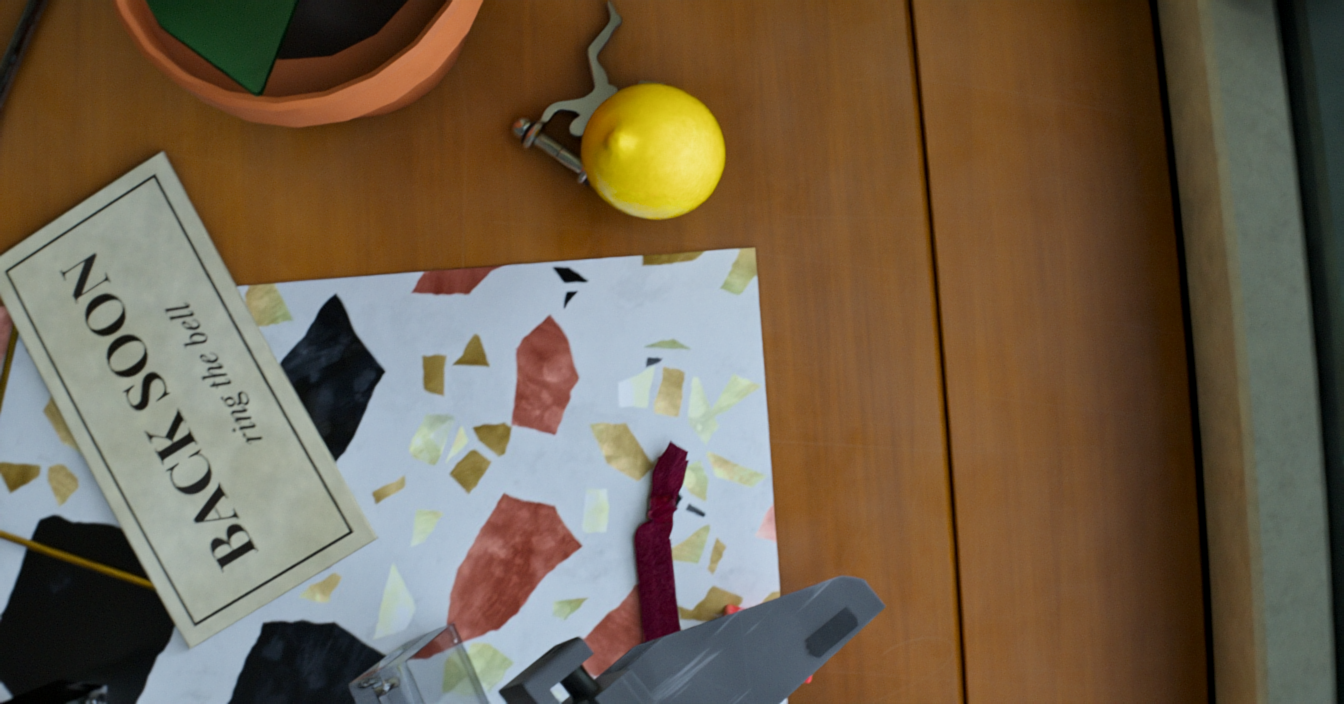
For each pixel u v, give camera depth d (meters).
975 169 0.664
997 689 0.651
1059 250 0.662
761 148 0.665
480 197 0.665
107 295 0.659
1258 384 0.598
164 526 0.653
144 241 0.660
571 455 0.657
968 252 0.662
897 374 0.659
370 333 0.661
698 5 0.669
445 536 0.656
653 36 0.668
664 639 0.393
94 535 0.657
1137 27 0.667
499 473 0.657
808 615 0.408
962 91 0.666
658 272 0.662
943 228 0.663
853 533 0.655
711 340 0.660
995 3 0.668
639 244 0.663
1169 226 0.662
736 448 0.657
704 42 0.668
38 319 0.658
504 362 0.660
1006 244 0.662
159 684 0.653
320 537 0.652
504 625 0.653
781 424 0.658
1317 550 0.594
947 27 0.668
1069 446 0.657
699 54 0.668
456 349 0.660
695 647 0.395
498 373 0.660
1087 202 0.663
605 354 0.660
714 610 0.653
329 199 0.665
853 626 0.412
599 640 0.653
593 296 0.661
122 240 0.660
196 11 0.366
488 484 0.657
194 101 0.669
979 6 0.668
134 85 0.669
